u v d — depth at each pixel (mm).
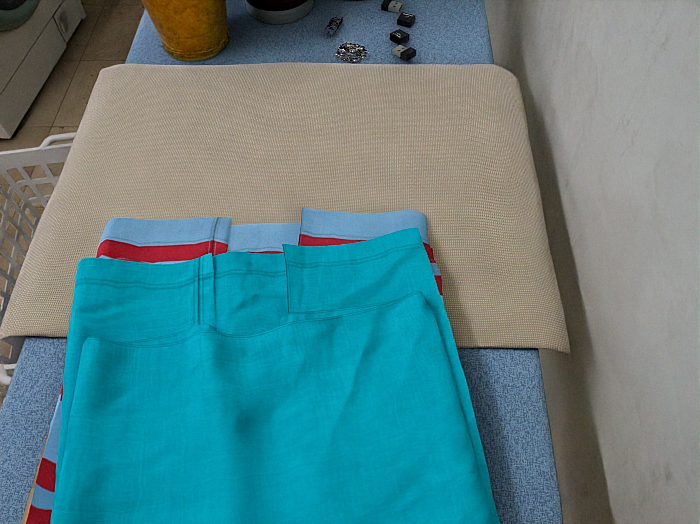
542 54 606
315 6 643
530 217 478
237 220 483
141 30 627
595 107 460
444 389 367
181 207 492
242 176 508
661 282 351
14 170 1711
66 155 1417
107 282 410
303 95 561
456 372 380
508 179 496
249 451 351
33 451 386
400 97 557
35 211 1525
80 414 352
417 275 421
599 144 451
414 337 389
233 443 348
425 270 423
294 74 577
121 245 453
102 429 355
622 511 398
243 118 547
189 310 411
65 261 461
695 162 315
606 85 438
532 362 413
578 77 499
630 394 390
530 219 477
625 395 398
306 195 495
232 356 383
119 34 2046
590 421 460
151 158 522
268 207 489
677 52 335
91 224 483
